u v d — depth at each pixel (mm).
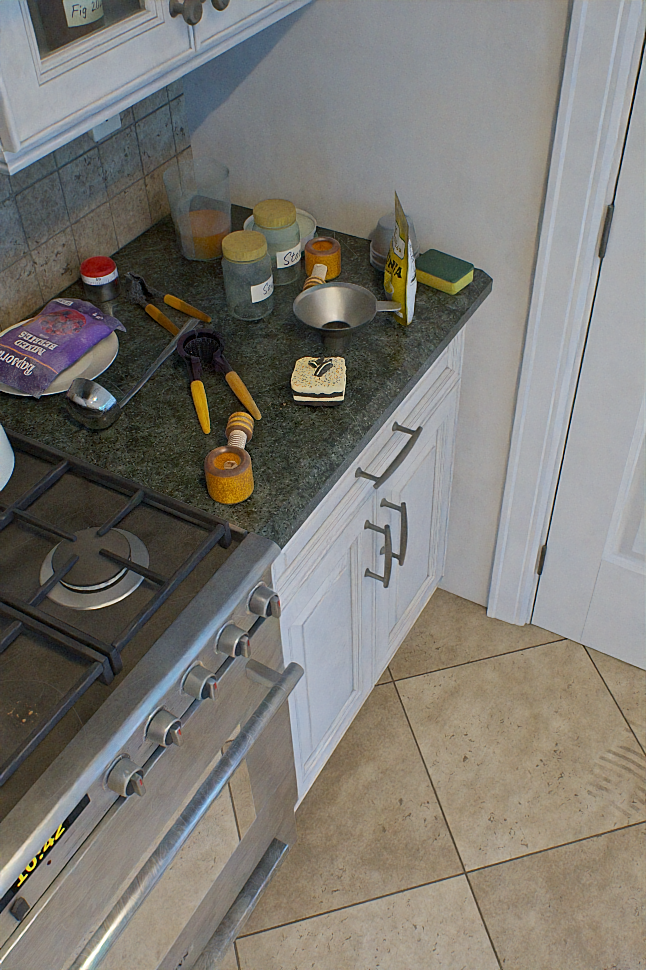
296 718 1629
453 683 2124
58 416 1415
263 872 1612
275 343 1535
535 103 1443
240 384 1418
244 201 1865
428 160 1599
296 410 1410
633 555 1933
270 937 1738
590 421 1767
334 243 1645
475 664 2160
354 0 1488
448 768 1974
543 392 1758
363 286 1651
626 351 1633
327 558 1514
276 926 1754
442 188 1619
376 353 1507
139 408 1424
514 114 1471
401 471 1687
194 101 1773
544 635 2213
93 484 1317
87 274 1602
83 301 1534
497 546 2084
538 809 1903
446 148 1567
